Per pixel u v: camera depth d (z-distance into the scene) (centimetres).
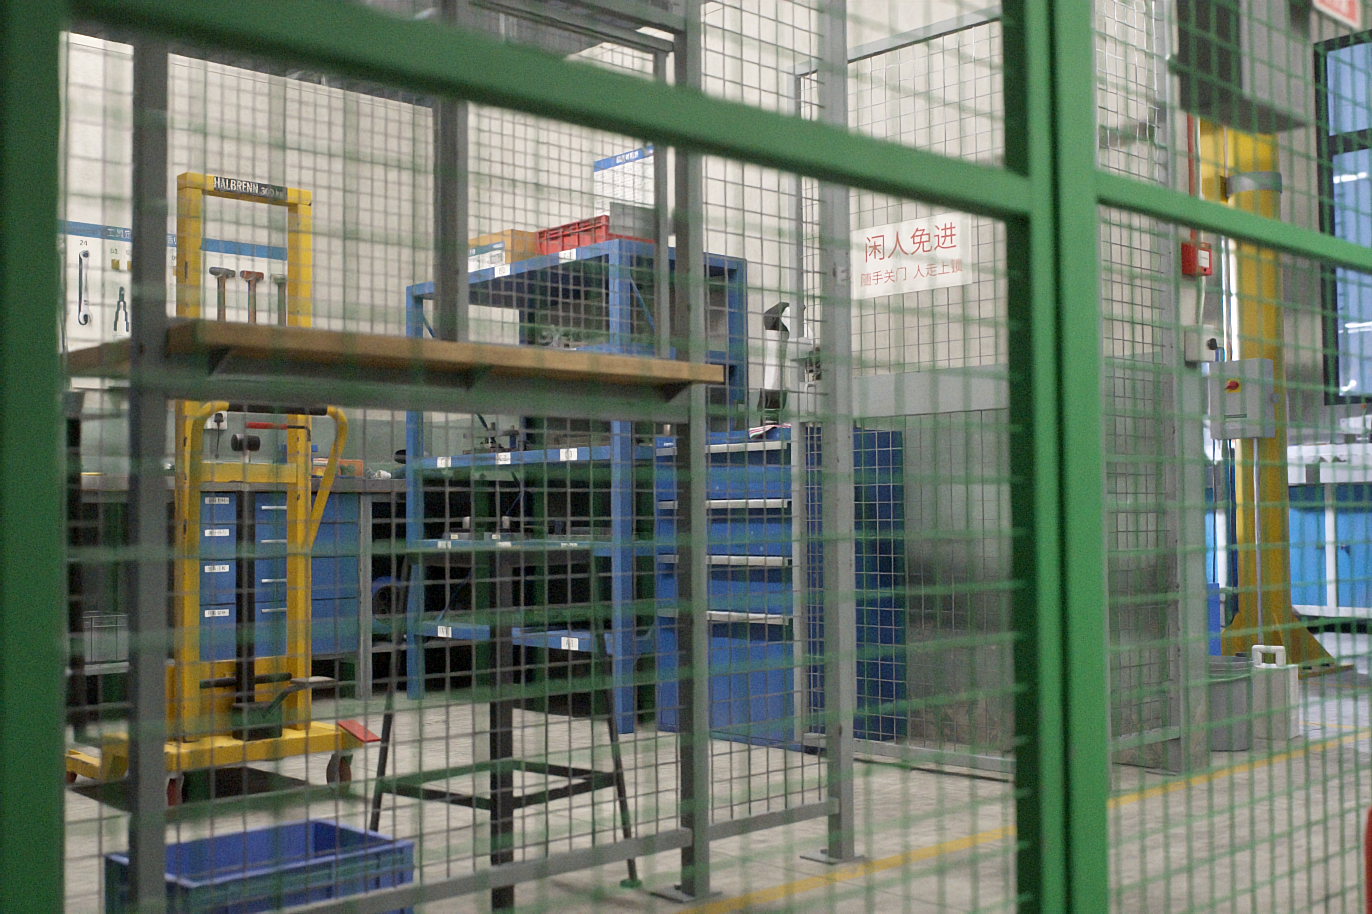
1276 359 636.3
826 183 122.9
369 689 564.7
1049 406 141.8
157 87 203.2
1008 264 142.9
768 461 444.5
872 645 450.9
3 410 75.9
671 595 475.7
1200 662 396.5
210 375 206.5
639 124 107.1
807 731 428.4
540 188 102.1
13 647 75.8
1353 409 980.1
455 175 97.4
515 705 545.3
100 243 564.3
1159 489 159.2
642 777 393.2
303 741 358.8
